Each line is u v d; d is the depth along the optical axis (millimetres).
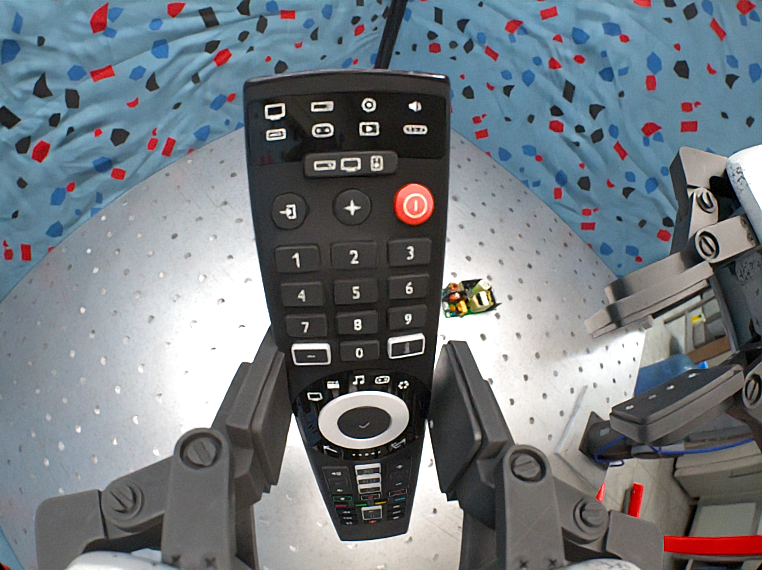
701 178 64
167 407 307
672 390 59
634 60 323
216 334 370
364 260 66
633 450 291
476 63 562
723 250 51
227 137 545
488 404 65
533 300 522
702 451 188
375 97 53
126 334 330
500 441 55
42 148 224
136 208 421
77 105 238
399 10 550
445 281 494
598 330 79
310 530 281
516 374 444
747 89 170
